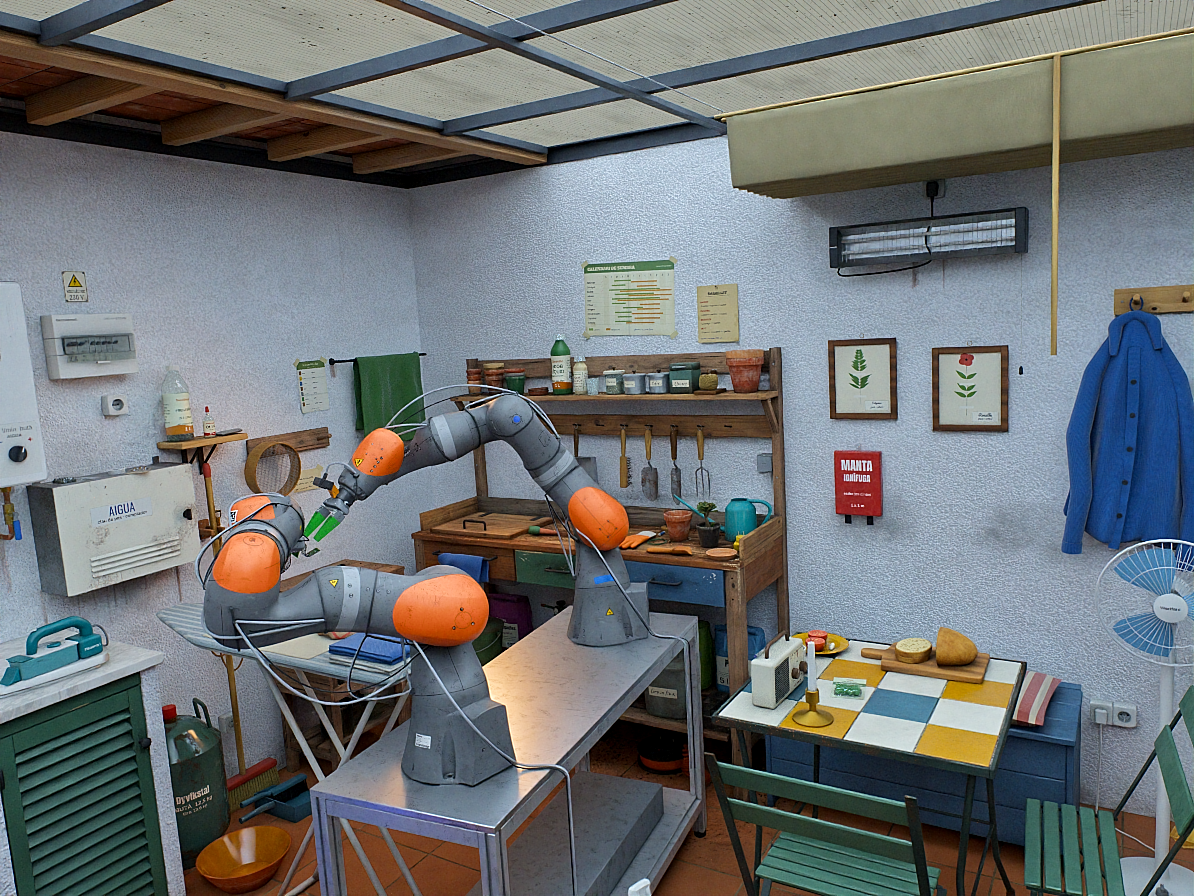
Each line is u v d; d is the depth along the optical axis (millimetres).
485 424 2618
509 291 3946
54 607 2833
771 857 2088
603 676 2434
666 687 3275
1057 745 2605
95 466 2936
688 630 2794
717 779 1876
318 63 2405
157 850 2557
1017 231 2775
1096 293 2796
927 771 2815
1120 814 2956
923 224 2952
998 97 2398
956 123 2465
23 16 1953
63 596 2857
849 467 3240
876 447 3218
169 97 2771
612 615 2674
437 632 1845
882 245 3055
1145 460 2706
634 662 2521
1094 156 2636
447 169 4013
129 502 2876
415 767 1927
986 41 2559
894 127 2553
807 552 3411
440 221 4088
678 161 3448
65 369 2778
